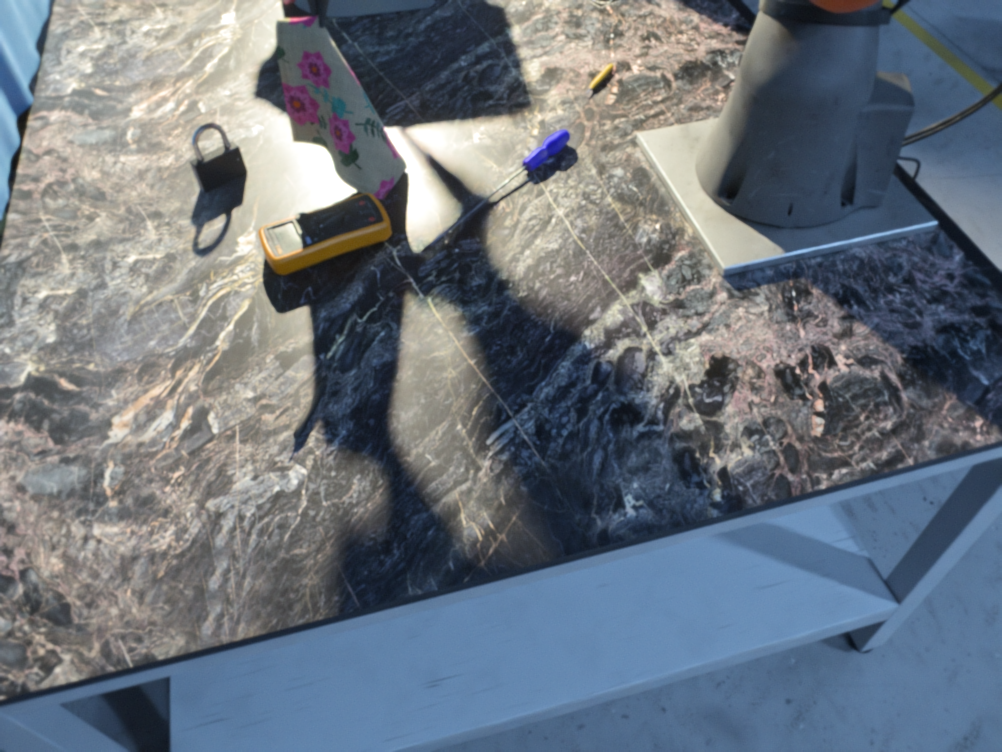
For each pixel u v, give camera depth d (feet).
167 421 3.119
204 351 3.342
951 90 8.719
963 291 3.386
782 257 3.498
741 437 2.966
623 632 4.287
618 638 4.267
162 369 3.289
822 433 2.963
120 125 4.435
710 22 4.881
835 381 3.112
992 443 2.911
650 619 4.326
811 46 3.199
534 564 2.686
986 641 4.933
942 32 9.498
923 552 4.000
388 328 3.382
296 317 3.444
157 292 3.577
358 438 3.033
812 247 3.513
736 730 4.676
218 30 5.069
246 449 3.021
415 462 2.955
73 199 4.032
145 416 3.139
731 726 4.691
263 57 4.830
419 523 2.796
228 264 3.674
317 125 3.805
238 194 3.996
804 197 3.507
